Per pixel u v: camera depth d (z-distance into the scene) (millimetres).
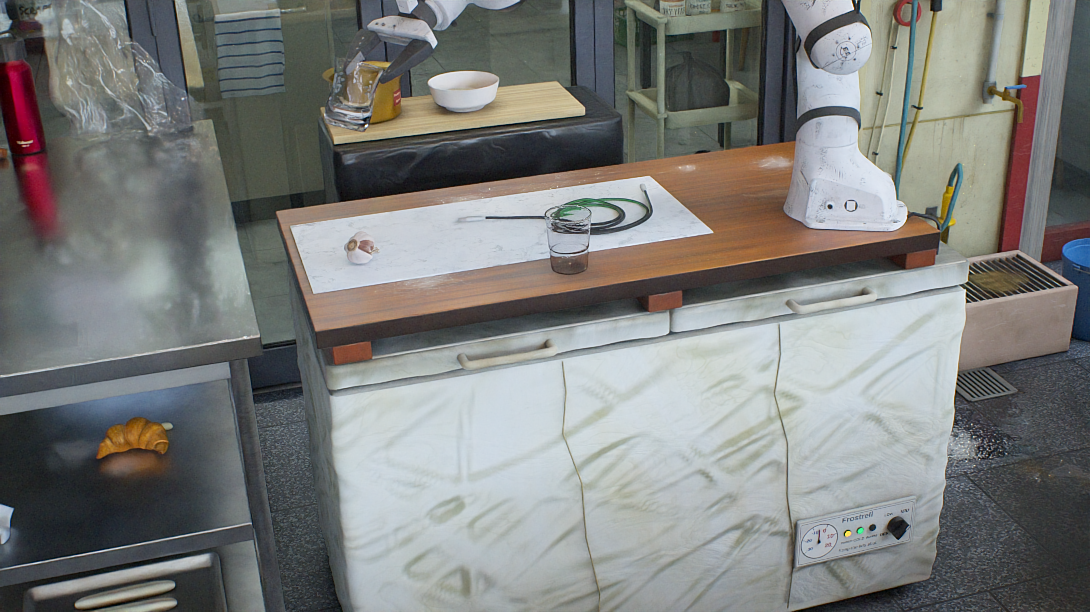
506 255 2272
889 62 3442
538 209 2465
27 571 2130
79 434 2498
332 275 2219
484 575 2337
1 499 2300
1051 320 3572
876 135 3523
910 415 2471
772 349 2315
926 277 2349
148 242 2415
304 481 3168
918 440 2502
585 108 2849
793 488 2460
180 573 2612
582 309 2233
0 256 2378
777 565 2533
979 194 3704
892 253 2305
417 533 2256
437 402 2162
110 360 1994
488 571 2334
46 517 2245
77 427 2522
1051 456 3156
